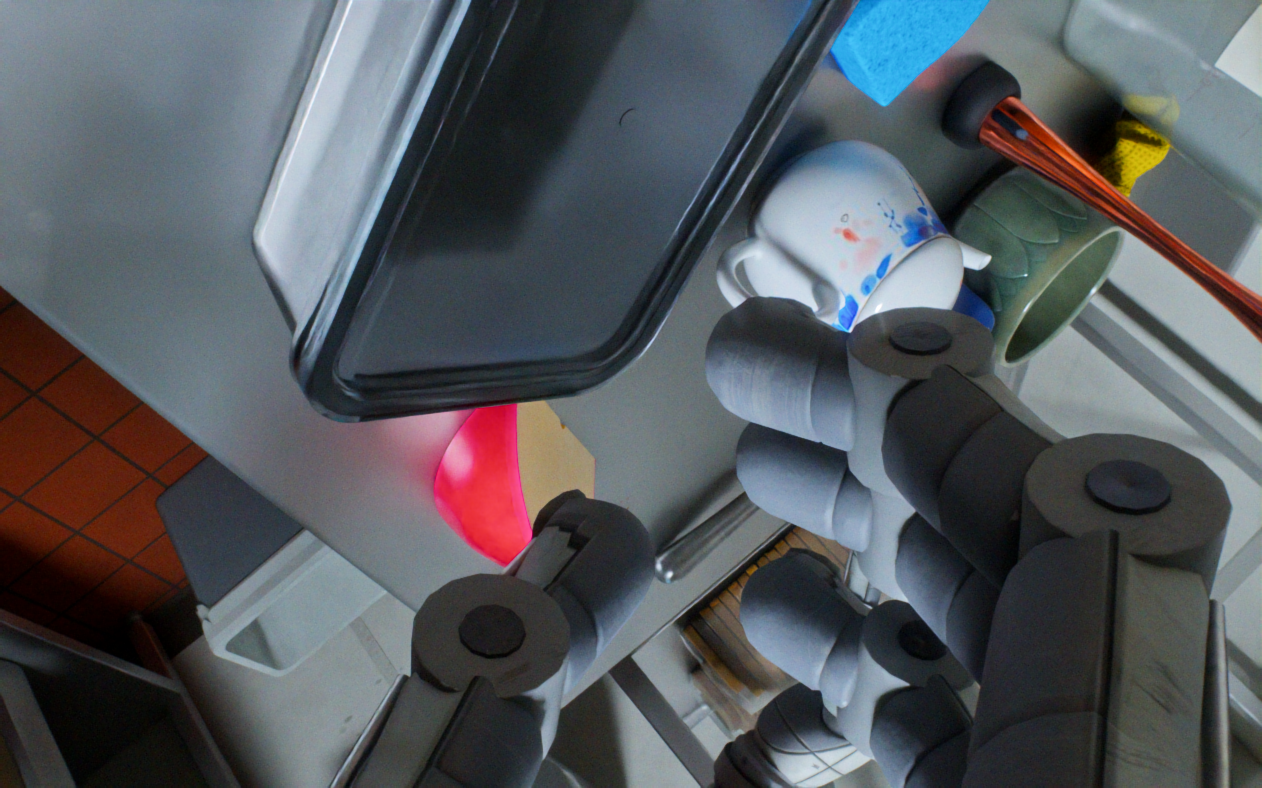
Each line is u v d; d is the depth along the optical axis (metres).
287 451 0.416
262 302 0.355
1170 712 0.069
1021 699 0.070
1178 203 0.894
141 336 0.331
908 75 0.466
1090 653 0.070
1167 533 0.080
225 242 0.327
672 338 0.552
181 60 0.276
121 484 1.682
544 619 0.125
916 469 0.101
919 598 0.119
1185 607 0.077
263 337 0.366
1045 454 0.090
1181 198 0.887
